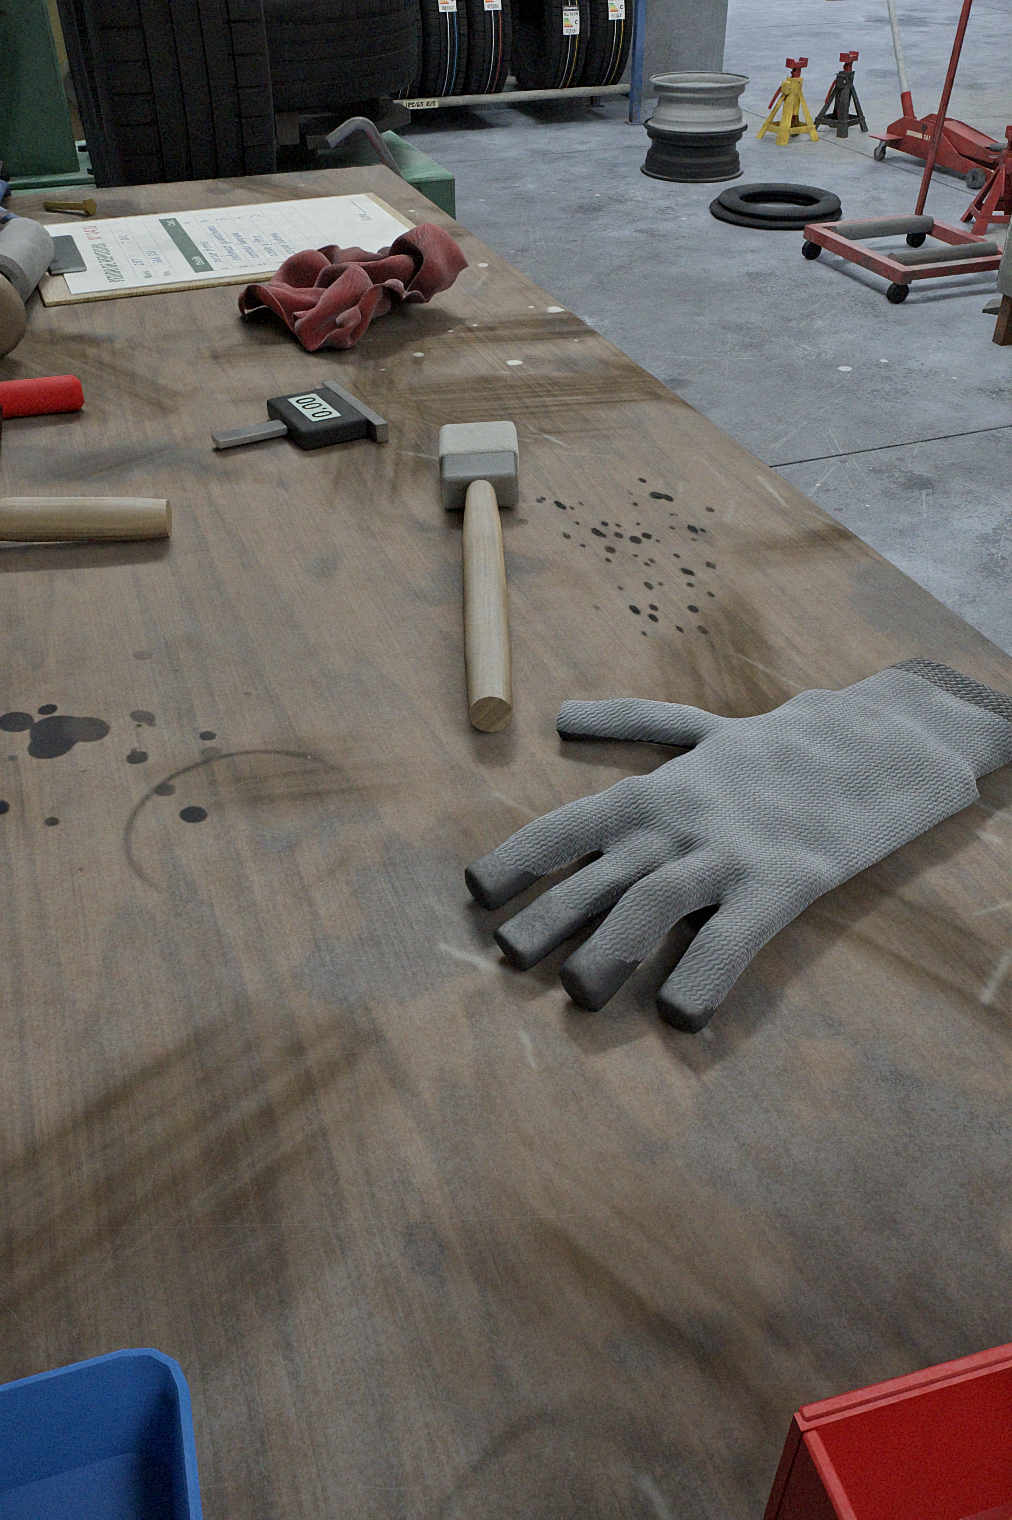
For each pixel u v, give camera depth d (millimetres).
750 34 8051
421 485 682
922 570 2359
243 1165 339
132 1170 338
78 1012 383
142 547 625
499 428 688
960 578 2334
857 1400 215
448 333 881
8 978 394
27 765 482
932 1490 249
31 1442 264
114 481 686
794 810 429
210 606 578
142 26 1235
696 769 447
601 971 373
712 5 6092
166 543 628
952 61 3792
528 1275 314
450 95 5439
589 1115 352
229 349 855
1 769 480
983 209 4208
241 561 613
